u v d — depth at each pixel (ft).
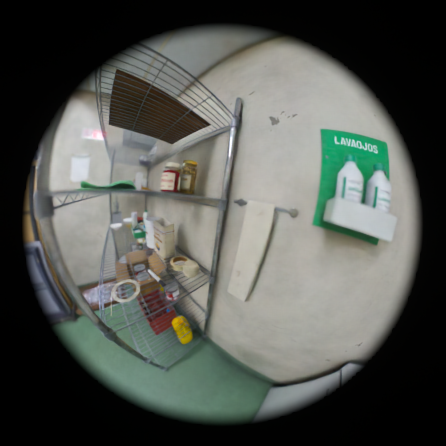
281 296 0.957
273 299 1.019
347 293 0.497
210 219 1.530
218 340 1.885
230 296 1.443
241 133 1.058
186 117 0.952
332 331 0.501
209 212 1.530
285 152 0.808
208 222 1.563
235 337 1.482
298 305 0.825
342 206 0.425
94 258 2.424
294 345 0.773
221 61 0.871
